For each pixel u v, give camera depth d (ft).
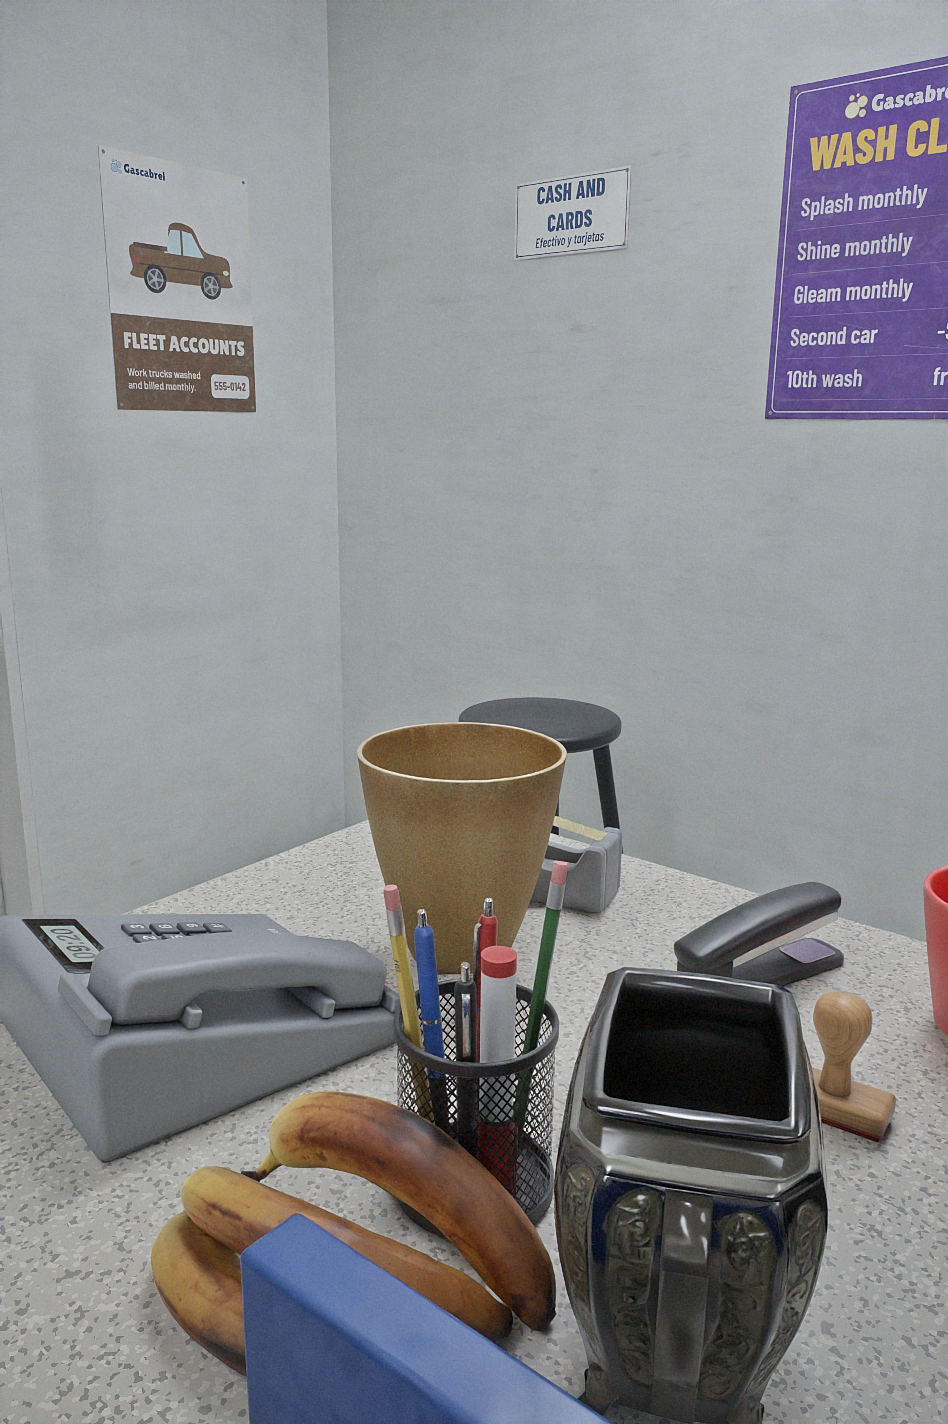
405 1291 0.969
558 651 8.536
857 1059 2.197
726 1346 1.250
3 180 6.994
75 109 7.282
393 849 2.402
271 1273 0.990
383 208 8.779
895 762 6.996
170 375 8.197
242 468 8.882
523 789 2.317
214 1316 1.438
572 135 7.580
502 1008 1.659
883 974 2.541
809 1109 1.236
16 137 7.011
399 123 8.510
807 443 6.952
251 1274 1.005
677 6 6.931
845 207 6.517
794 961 2.545
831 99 6.448
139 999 1.864
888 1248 1.691
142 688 8.493
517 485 8.472
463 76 8.051
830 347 6.736
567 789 8.750
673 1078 1.619
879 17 6.204
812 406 6.879
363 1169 1.623
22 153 7.058
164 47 7.705
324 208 9.079
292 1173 1.849
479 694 9.150
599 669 8.322
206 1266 1.510
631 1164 1.224
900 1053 2.220
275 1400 1.022
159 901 2.896
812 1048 2.235
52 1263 1.646
